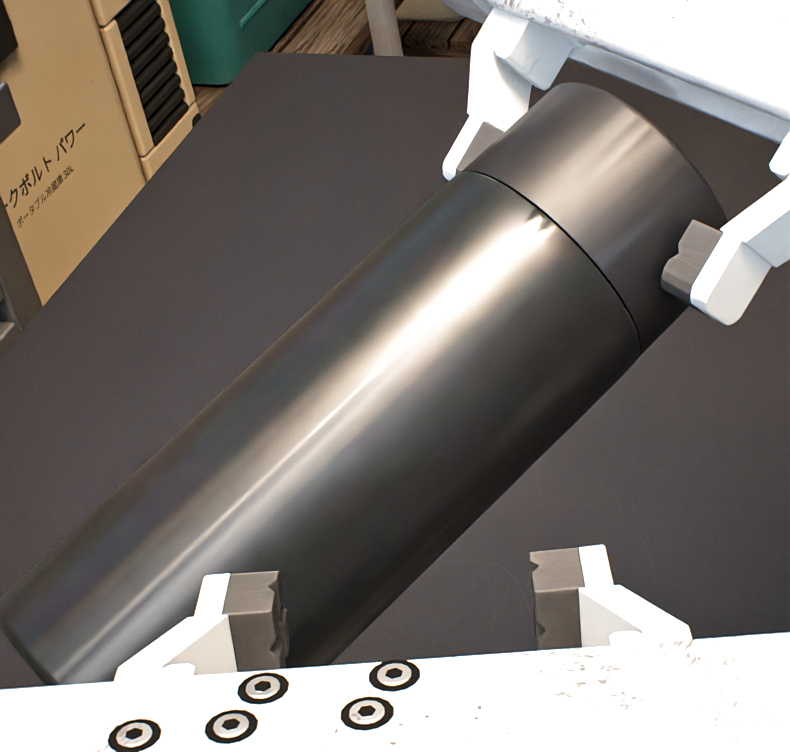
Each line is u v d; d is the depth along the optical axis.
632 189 0.362
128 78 1.773
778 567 0.832
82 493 0.972
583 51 0.423
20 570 0.927
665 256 0.367
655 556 0.853
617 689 0.237
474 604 0.847
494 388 0.354
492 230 0.360
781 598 0.815
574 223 0.360
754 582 0.827
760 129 0.383
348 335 0.357
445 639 0.831
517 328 0.355
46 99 1.635
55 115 1.652
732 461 0.901
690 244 0.362
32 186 1.630
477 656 0.250
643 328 0.373
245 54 2.094
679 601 0.825
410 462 0.349
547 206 0.361
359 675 0.247
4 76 1.565
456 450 0.353
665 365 0.977
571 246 0.358
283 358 0.362
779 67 0.350
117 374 1.063
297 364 0.357
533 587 0.285
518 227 0.359
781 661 0.239
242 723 0.238
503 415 0.357
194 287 1.131
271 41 2.159
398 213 1.163
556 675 0.242
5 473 1.000
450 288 0.356
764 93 0.351
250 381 0.363
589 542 0.869
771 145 1.153
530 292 0.356
